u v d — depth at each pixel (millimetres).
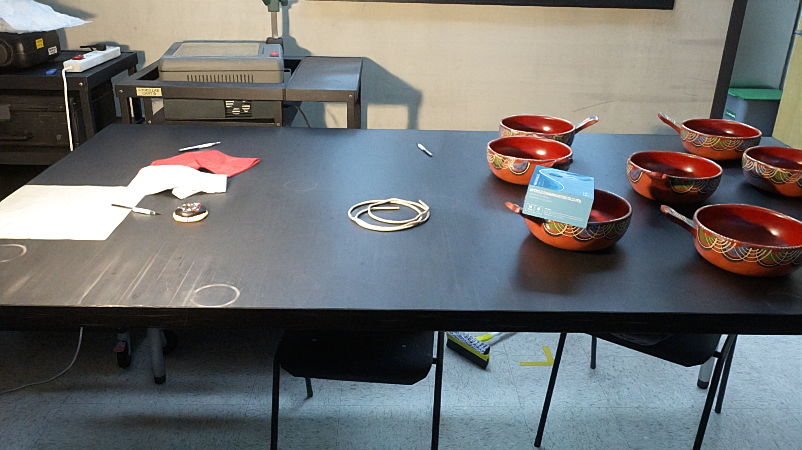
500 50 2774
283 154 1866
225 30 2720
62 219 1420
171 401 2298
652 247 1374
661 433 2216
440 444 2141
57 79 2070
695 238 1305
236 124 2265
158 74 2427
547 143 1793
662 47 2784
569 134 1864
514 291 1190
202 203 1525
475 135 2090
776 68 4375
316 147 1933
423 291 1182
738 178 1782
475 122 2890
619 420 2270
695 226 1301
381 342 1849
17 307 1105
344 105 2849
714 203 1610
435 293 1176
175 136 1995
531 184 1249
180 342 2622
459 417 2262
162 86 2135
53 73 2111
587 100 2863
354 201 1560
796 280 1257
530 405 2330
